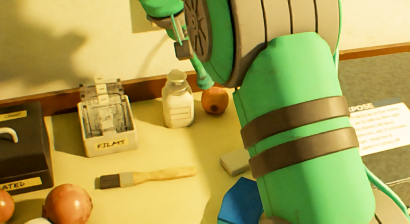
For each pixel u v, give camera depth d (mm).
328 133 361
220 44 359
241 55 358
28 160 823
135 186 915
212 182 947
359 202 363
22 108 885
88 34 938
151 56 1027
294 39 362
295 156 354
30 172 841
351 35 1203
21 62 917
